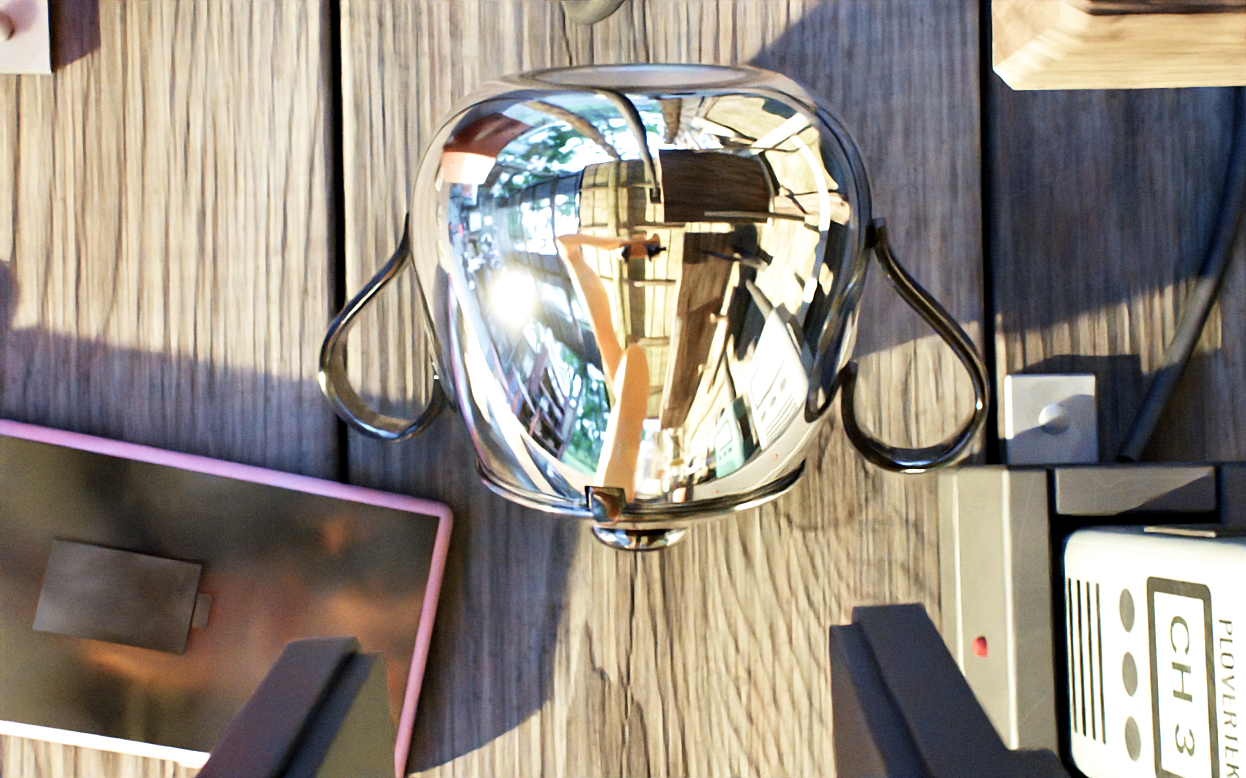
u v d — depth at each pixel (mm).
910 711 100
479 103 334
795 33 420
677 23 418
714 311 313
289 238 407
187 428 403
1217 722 304
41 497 390
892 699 104
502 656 408
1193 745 313
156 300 404
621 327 313
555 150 312
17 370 400
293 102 408
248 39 408
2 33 397
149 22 406
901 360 420
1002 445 423
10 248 401
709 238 308
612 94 319
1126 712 342
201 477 393
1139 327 426
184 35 406
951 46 424
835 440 418
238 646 393
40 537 390
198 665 392
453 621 408
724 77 351
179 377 403
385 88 410
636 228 307
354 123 409
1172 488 374
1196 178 429
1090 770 363
